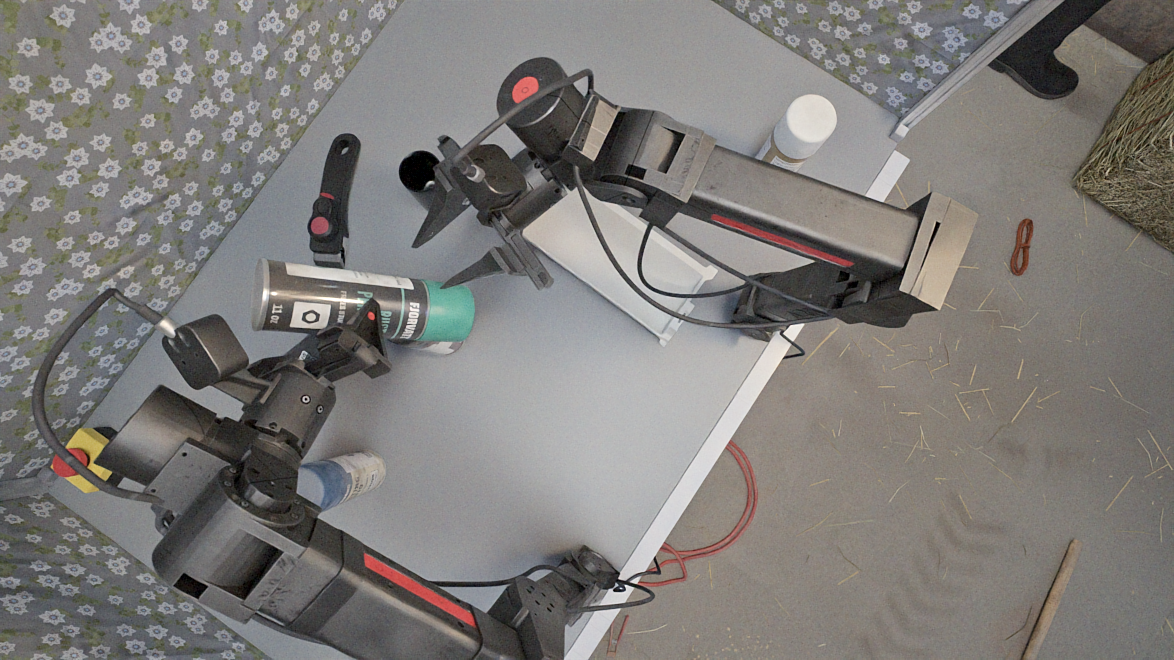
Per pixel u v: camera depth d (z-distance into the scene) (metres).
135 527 0.860
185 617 0.811
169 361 0.884
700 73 0.928
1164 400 1.669
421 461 0.868
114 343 0.834
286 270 0.495
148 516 0.861
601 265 0.892
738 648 1.605
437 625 0.388
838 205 0.447
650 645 1.607
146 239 0.777
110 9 0.577
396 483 0.865
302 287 0.496
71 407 0.834
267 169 0.897
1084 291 1.702
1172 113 1.470
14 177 0.590
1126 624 1.607
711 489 1.649
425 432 0.872
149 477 0.373
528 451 0.869
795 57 0.930
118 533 0.859
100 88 0.613
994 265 1.711
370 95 0.926
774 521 1.639
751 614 1.614
